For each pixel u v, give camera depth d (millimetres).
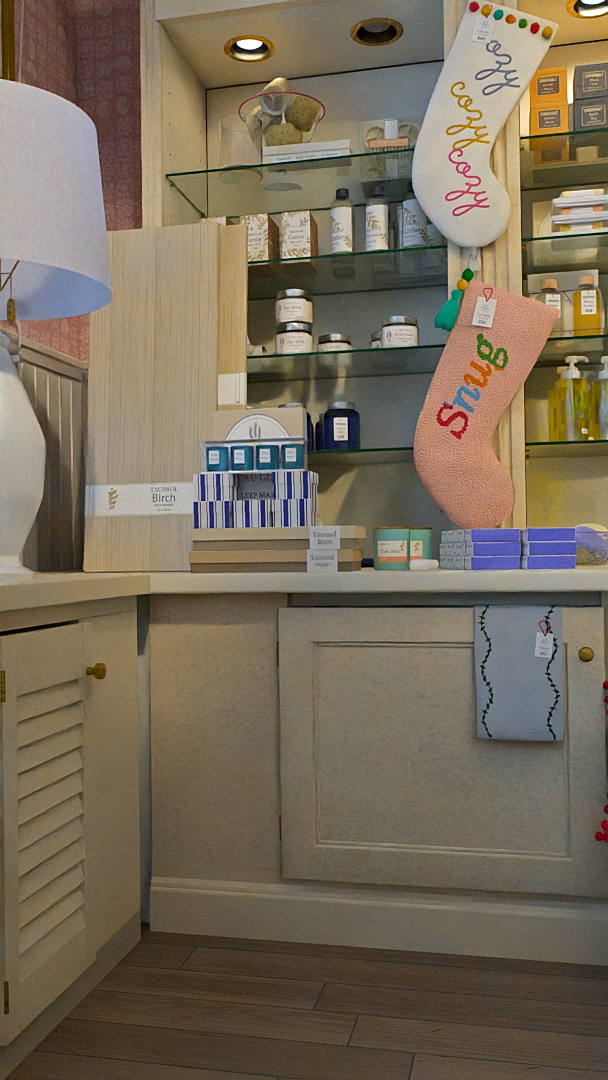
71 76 2679
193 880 2007
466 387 2060
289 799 1943
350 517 2494
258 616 1984
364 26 2322
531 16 2046
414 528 2051
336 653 1934
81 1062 1495
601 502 2358
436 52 2418
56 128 1598
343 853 1918
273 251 2307
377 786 1914
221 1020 1623
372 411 2484
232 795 1992
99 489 2166
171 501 2126
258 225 2266
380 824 1912
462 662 1879
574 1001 1672
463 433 2052
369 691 1919
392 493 2471
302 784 1938
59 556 2555
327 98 2517
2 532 1658
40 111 1579
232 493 1961
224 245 2189
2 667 1422
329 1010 1652
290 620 1946
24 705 1495
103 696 1811
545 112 2100
